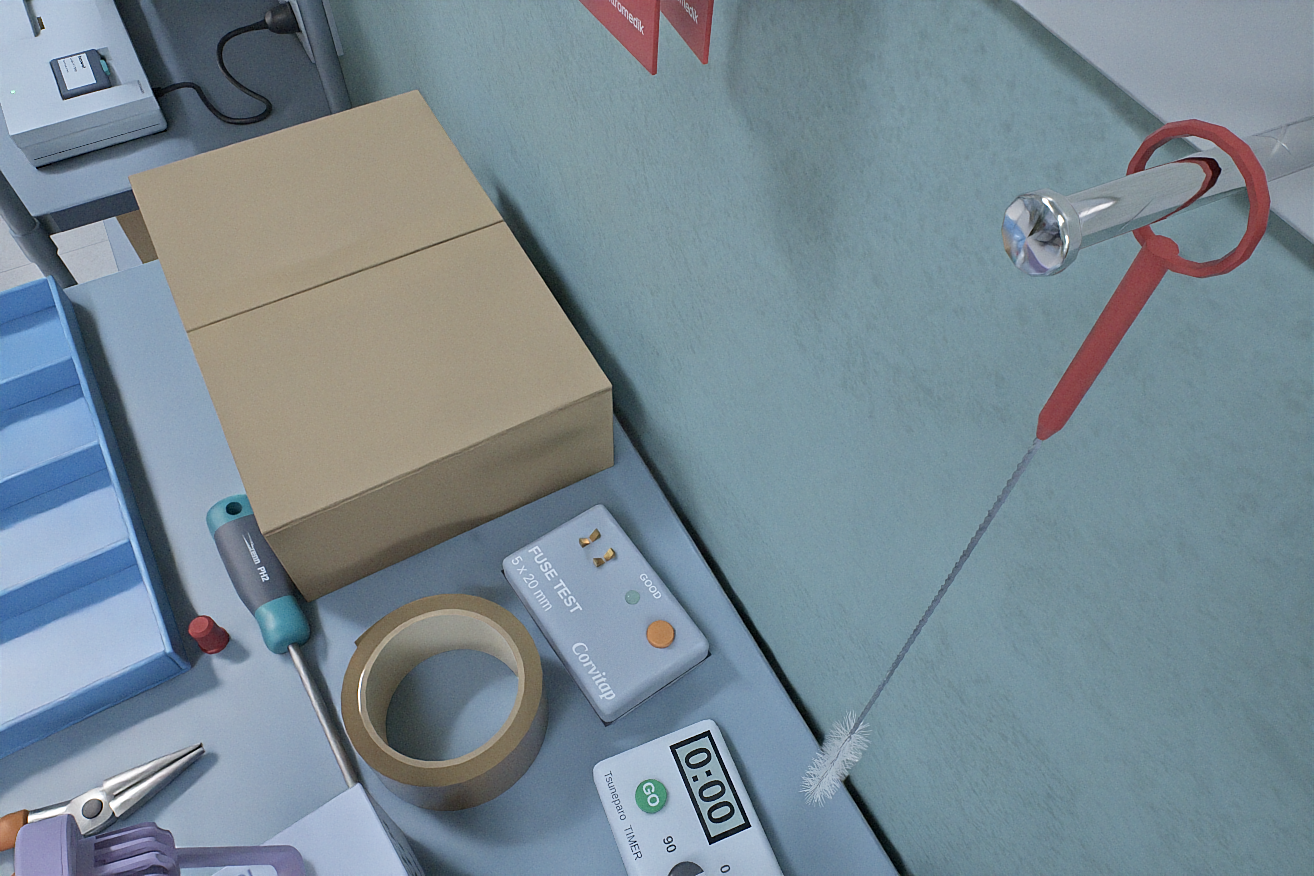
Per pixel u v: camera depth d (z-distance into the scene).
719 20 0.348
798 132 0.330
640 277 0.531
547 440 0.555
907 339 0.319
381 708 0.512
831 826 0.498
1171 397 0.228
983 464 0.308
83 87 1.077
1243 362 0.207
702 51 0.314
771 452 0.460
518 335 0.564
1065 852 0.356
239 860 0.370
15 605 0.537
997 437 0.295
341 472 0.509
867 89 0.287
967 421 0.306
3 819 0.477
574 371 0.551
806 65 0.310
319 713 0.512
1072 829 0.345
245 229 0.605
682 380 0.535
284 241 0.600
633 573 0.544
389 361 0.551
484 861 0.484
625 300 0.571
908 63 0.266
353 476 0.507
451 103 0.778
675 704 0.531
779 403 0.430
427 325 0.566
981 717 0.374
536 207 0.668
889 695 0.446
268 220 0.610
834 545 0.436
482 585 0.568
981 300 0.277
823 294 0.357
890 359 0.333
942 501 0.338
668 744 0.499
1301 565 0.214
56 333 0.657
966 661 0.368
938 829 0.455
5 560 0.563
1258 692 0.240
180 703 0.523
